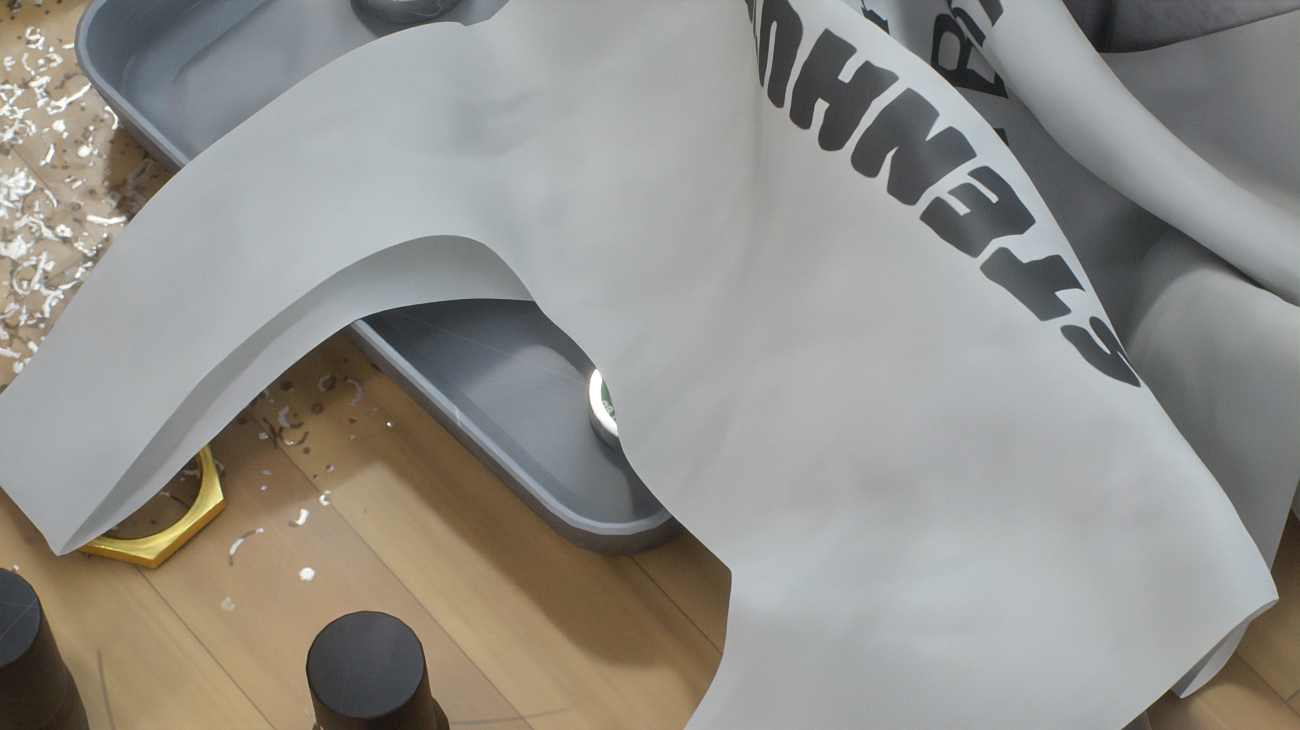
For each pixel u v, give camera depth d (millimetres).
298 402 820
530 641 788
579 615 792
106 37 848
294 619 792
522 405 815
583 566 798
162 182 852
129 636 790
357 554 800
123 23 852
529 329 825
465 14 871
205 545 802
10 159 856
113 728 779
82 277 839
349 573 798
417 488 809
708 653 786
